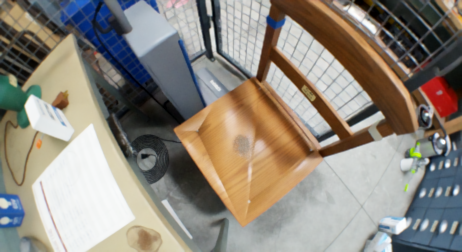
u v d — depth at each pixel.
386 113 0.282
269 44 0.489
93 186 0.274
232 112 0.649
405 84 0.357
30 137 0.300
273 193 0.571
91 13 0.455
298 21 0.346
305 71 1.221
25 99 0.289
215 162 0.600
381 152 1.051
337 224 0.928
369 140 0.360
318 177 1.015
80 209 0.259
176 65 0.519
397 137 1.082
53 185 0.269
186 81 0.624
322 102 0.463
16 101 0.254
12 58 0.361
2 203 0.179
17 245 0.191
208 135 0.625
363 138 0.377
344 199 0.971
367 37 1.117
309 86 0.472
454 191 0.533
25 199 0.252
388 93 0.255
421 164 0.826
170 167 1.032
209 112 0.649
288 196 0.986
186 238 0.357
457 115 0.937
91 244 0.241
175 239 0.258
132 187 0.277
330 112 0.456
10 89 0.225
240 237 0.922
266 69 0.621
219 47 1.108
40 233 0.232
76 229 0.246
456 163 0.642
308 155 0.605
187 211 0.962
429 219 0.626
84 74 0.356
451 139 0.843
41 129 0.220
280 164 0.597
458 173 0.580
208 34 1.011
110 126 0.386
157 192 0.989
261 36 1.311
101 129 0.306
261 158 0.603
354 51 0.274
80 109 0.319
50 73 0.356
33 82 0.351
